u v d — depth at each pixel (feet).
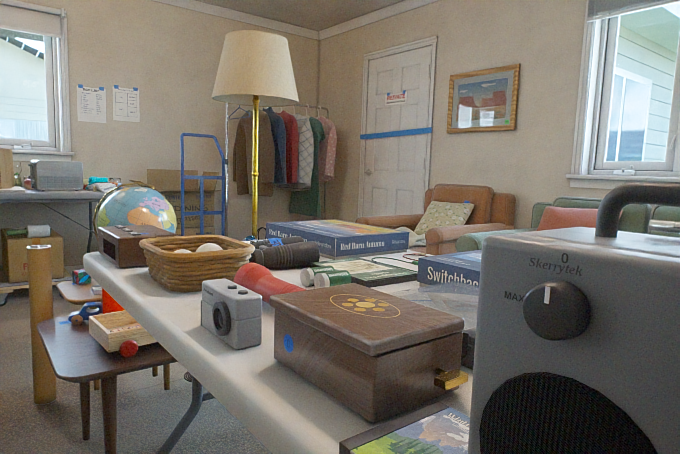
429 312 1.529
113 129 13.230
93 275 3.299
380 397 1.291
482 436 0.868
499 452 0.840
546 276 0.763
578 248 0.735
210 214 12.338
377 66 14.742
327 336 1.433
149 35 13.526
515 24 11.004
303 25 16.174
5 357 7.482
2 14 11.347
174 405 6.166
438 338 1.423
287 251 3.252
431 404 1.319
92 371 3.962
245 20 15.194
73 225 12.893
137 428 5.603
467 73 12.000
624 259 0.675
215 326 1.886
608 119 9.868
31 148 12.339
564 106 10.193
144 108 13.668
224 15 14.754
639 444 0.660
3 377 6.795
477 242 8.542
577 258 0.724
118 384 6.698
